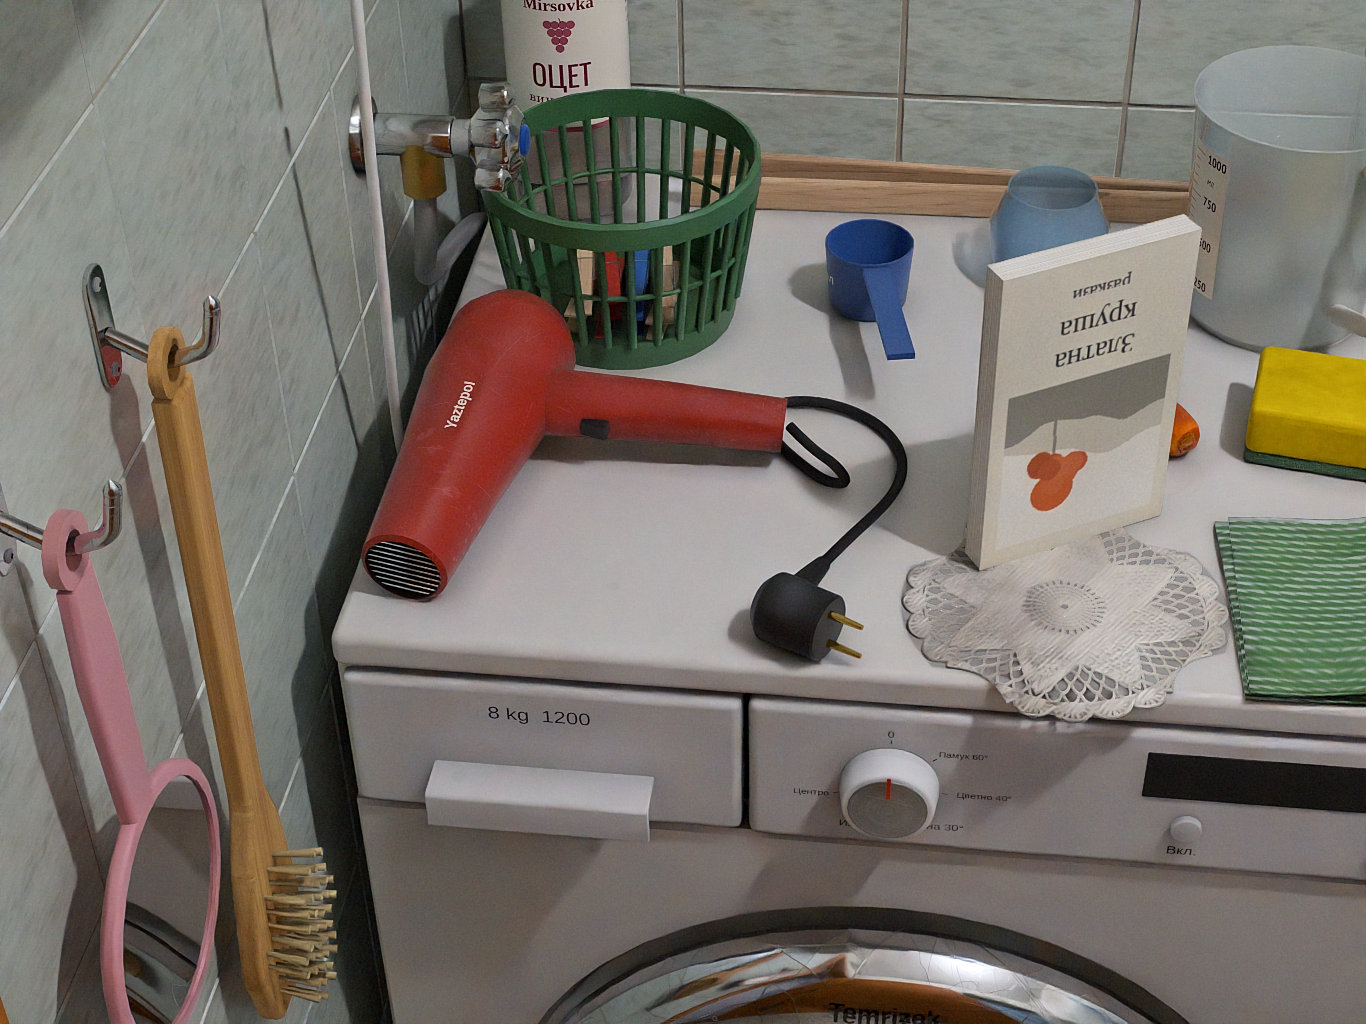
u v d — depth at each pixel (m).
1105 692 1.095
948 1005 1.194
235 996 1.120
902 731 1.125
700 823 1.188
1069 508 1.167
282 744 1.175
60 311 0.842
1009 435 1.116
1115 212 1.437
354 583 1.172
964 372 1.312
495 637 1.134
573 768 1.173
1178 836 1.141
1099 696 1.090
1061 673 1.101
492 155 1.225
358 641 1.138
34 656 0.839
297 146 1.138
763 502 1.218
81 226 0.858
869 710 1.122
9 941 0.832
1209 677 1.099
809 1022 1.212
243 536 1.086
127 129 0.899
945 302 1.372
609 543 1.193
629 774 1.170
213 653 0.973
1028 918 1.206
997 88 1.467
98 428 0.888
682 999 1.229
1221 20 1.417
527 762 1.174
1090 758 1.120
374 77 1.276
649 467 1.245
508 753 1.172
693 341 1.323
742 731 1.147
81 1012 0.910
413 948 1.291
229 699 0.991
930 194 1.443
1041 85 1.462
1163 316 1.113
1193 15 1.417
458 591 1.164
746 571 1.172
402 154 1.245
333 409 1.233
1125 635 1.123
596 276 1.374
